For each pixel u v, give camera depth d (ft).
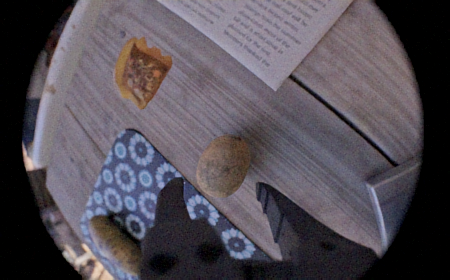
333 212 0.456
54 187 0.948
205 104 0.543
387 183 0.361
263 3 0.431
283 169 0.489
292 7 0.410
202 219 0.167
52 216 6.863
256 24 0.445
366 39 0.381
